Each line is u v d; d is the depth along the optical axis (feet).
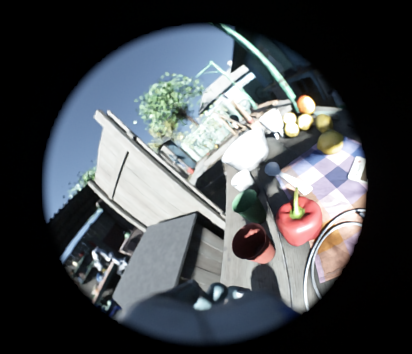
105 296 5.053
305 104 0.897
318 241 0.402
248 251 0.657
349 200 0.348
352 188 0.353
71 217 5.151
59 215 3.754
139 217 4.617
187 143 21.668
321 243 0.385
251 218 0.795
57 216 3.604
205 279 2.140
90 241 7.016
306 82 5.226
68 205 4.562
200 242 2.726
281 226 0.498
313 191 0.616
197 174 15.609
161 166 2.684
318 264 0.328
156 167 2.576
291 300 0.308
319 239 0.403
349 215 0.314
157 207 3.876
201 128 18.202
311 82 4.704
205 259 2.506
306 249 0.440
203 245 2.733
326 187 0.536
